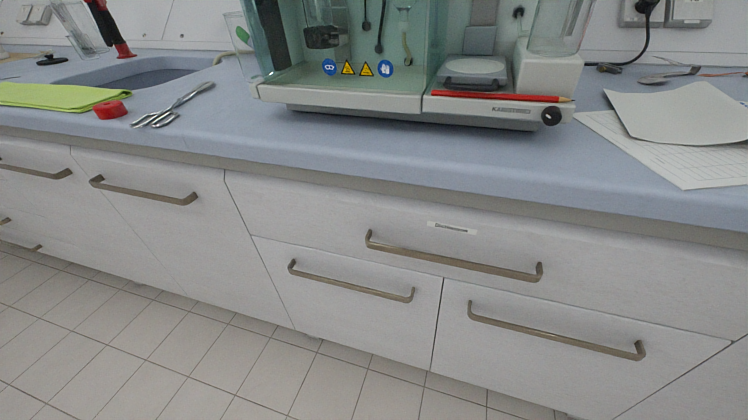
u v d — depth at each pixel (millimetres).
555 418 871
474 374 765
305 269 686
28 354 1080
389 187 463
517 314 555
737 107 389
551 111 328
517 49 403
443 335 687
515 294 523
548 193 341
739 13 636
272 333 1110
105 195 753
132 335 1123
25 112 569
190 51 988
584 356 575
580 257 428
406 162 375
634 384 584
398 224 498
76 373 1021
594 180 323
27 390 983
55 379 1008
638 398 610
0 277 1373
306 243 617
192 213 679
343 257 609
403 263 561
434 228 479
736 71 606
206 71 765
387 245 495
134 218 786
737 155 348
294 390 954
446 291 576
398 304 660
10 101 596
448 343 704
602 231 402
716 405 548
